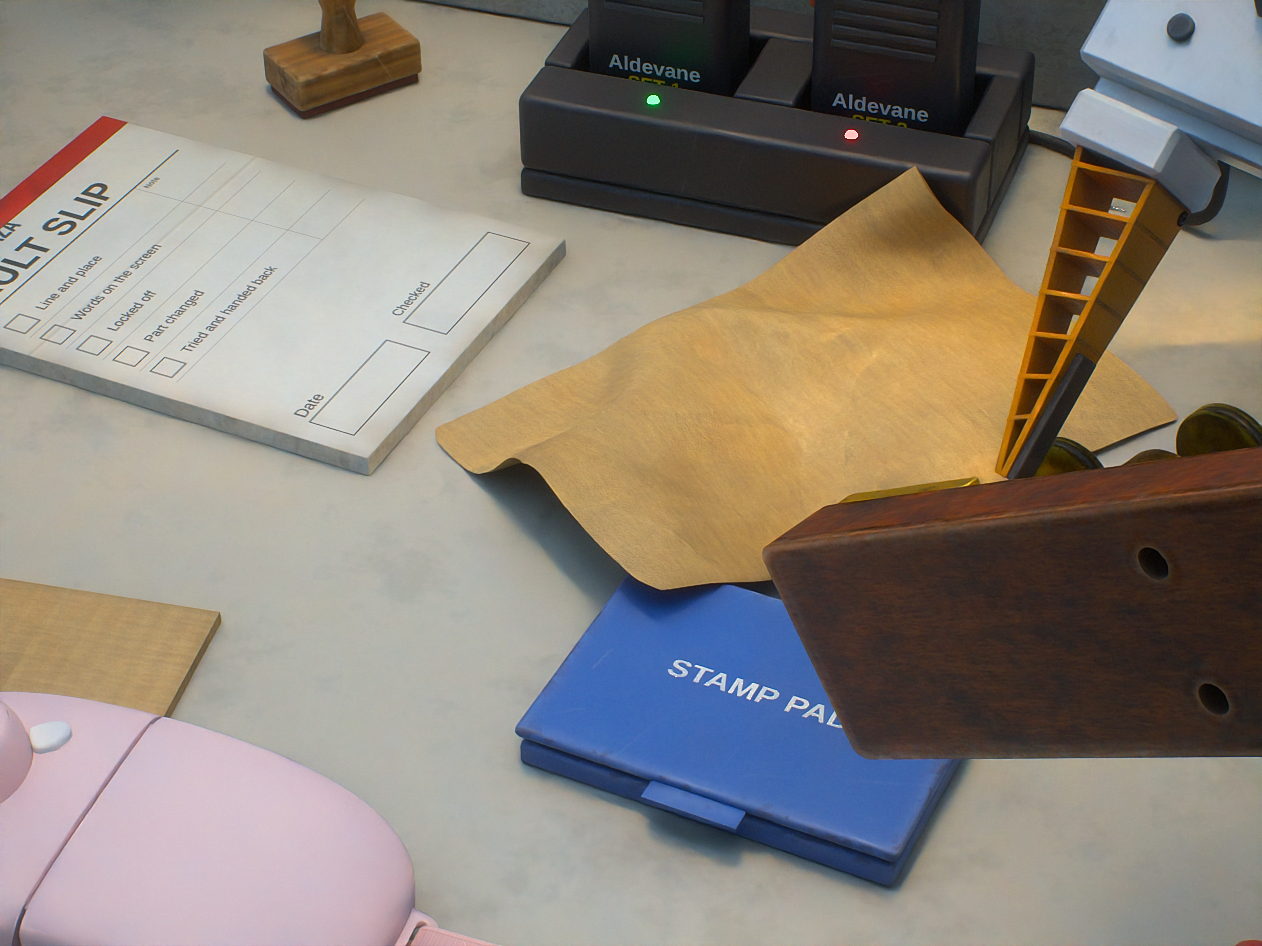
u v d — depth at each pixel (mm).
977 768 801
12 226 1022
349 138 1084
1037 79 1089
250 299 982
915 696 577
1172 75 583
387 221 1022
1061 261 599
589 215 1038
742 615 831
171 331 967
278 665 839
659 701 802
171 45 1145
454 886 766
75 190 1041
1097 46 594
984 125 1001
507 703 825
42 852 717
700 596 839
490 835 781
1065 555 519
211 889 713
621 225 1032
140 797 733
